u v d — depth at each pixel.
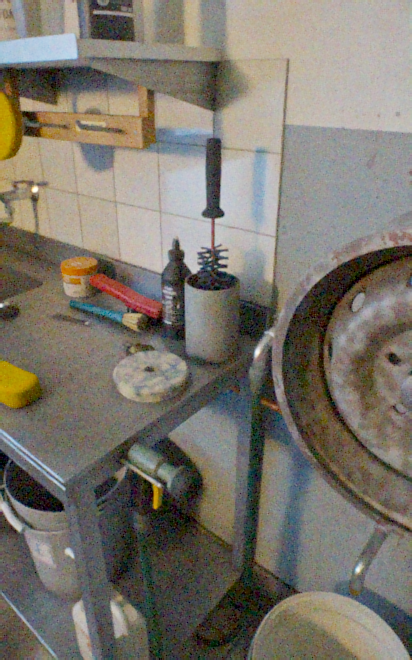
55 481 0.669
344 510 1.033
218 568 1.307
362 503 0.623
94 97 1.082
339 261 0.518
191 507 1.429
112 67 0.686
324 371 0.668
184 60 0.776
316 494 1.072
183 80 0.799
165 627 1.163
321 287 0.577
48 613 1.195
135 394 0.801
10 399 0.780
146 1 0.907
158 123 0.986
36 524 1.096
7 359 0.934
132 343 0.989
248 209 0.917
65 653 1.109
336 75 0.729
